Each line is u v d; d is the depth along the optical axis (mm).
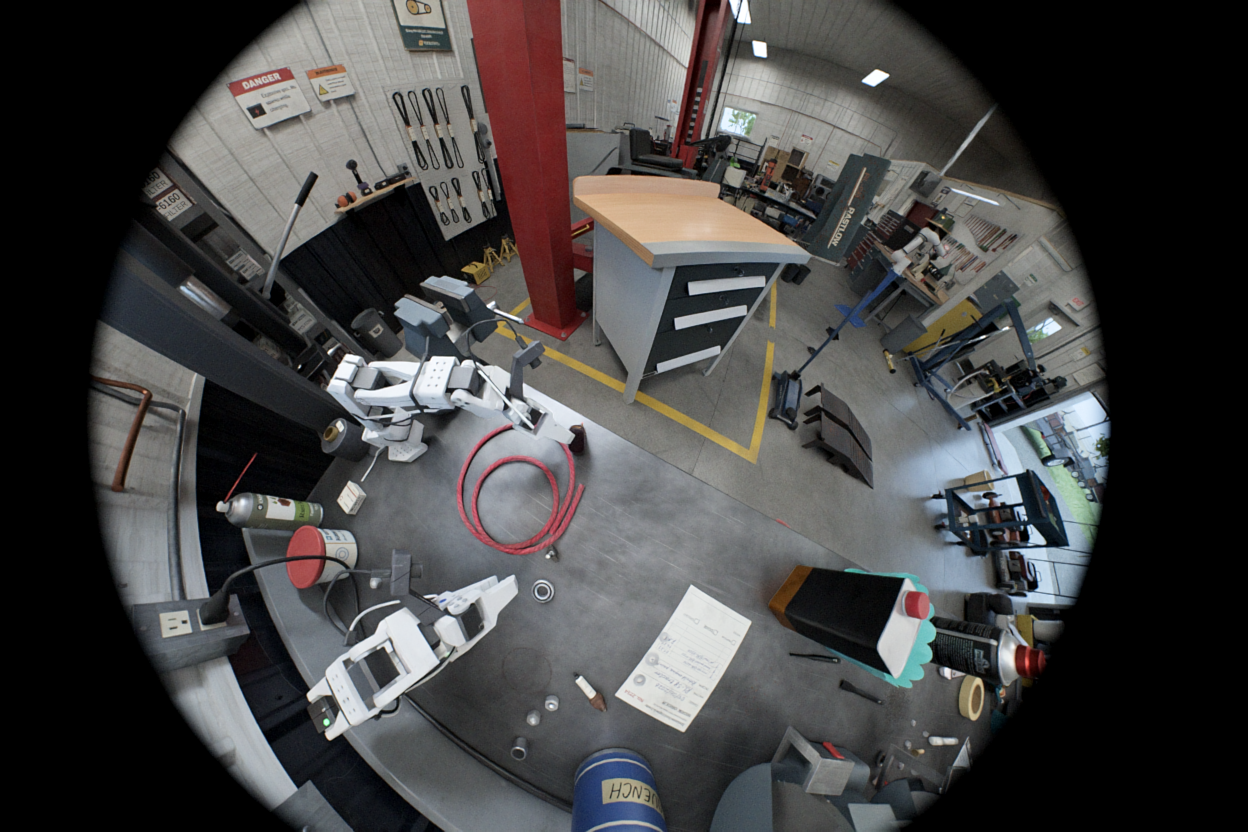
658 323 857
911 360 1855
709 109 3923
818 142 3196
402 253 1440
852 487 1214
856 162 759
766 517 347
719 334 1118
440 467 374
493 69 401
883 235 2143
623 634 268
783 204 1899
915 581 178
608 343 1711
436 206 1398
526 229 1078
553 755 172
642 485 374
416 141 918
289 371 259
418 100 742
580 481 375
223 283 225
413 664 106
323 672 137
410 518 328
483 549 317
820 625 179
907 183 1838
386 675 90
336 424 328
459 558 307
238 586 131
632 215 665
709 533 338
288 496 357
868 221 3102
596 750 179
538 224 1019
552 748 178
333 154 619
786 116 3115
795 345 1848
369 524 313
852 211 881
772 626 261
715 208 823
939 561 863
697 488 372
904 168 1849
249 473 283
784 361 1732
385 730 128
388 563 288
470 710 196
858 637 129
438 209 1423
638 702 217
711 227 667
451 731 174
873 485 1208
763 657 238
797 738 130
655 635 267
